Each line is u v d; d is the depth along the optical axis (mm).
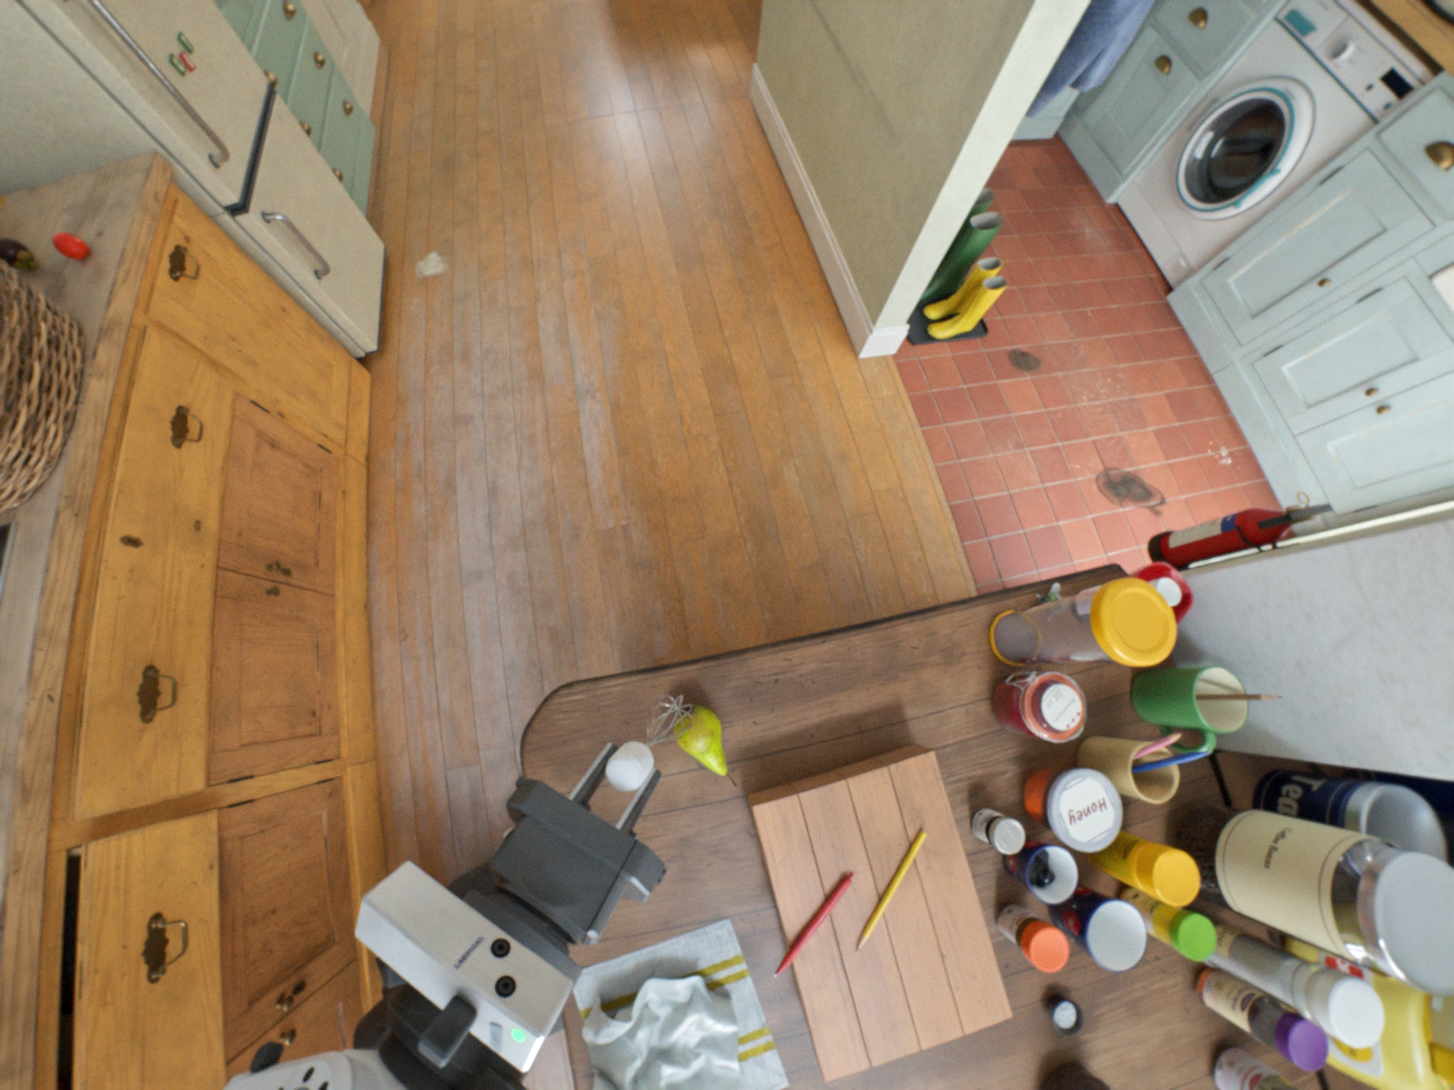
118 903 622
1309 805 494
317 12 1829
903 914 471
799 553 1542
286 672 1133
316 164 1436
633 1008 476
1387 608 386
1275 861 424
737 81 2205
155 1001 633
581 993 513
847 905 474
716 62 2253
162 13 895
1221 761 570
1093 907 470
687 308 1799
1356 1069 424
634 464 1626
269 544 1154
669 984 496
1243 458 1629
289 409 1271
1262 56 1340
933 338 1743
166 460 872
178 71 926
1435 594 353
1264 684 504
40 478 669
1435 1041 388
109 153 906
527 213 1956
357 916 1152
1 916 509
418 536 1568
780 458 1628
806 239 1896
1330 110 1226
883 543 1549
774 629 1481
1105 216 1960
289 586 1189
